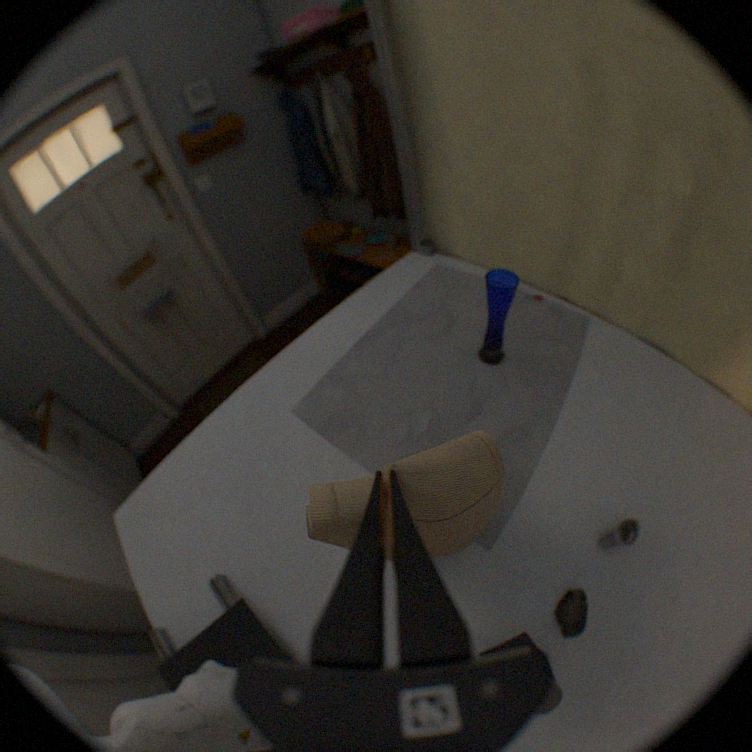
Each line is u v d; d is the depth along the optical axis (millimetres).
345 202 1747
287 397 656
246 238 1629
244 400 678
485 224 702
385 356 672
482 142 525
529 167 500
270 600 392
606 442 438
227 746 138
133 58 525
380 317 757
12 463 486
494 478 284
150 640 757
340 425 585
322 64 943
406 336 698
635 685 160
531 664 56
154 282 1345
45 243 743
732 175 164
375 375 645
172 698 157
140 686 458
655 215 351
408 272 861
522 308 683
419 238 869
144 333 1427
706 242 288
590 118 318
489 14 252
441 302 749
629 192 366
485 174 588
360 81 849
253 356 1983
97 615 541
